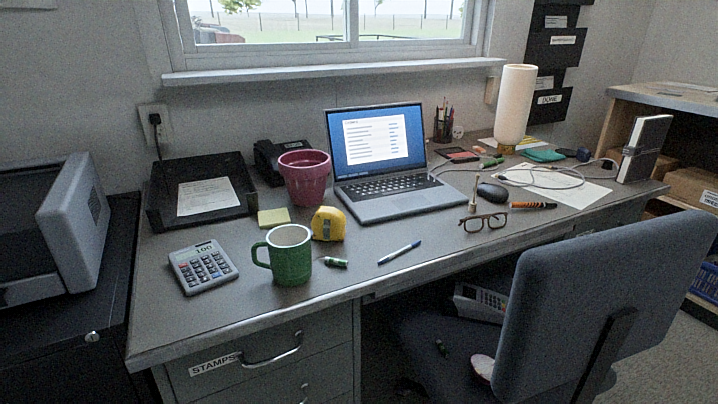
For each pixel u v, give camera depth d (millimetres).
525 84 1265
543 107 1761
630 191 1129
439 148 1466
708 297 1585
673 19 1866
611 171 1272
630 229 579
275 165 1122
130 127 1086
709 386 1364
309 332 770
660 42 1934
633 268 576
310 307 690
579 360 644
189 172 1181
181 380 672
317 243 855
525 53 1654
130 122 1081
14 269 660
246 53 1174
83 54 972
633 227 586
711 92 1597
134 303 674
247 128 1240
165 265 775
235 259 796
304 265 709
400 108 1151
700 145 1841
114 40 989
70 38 948
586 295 559
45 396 662
